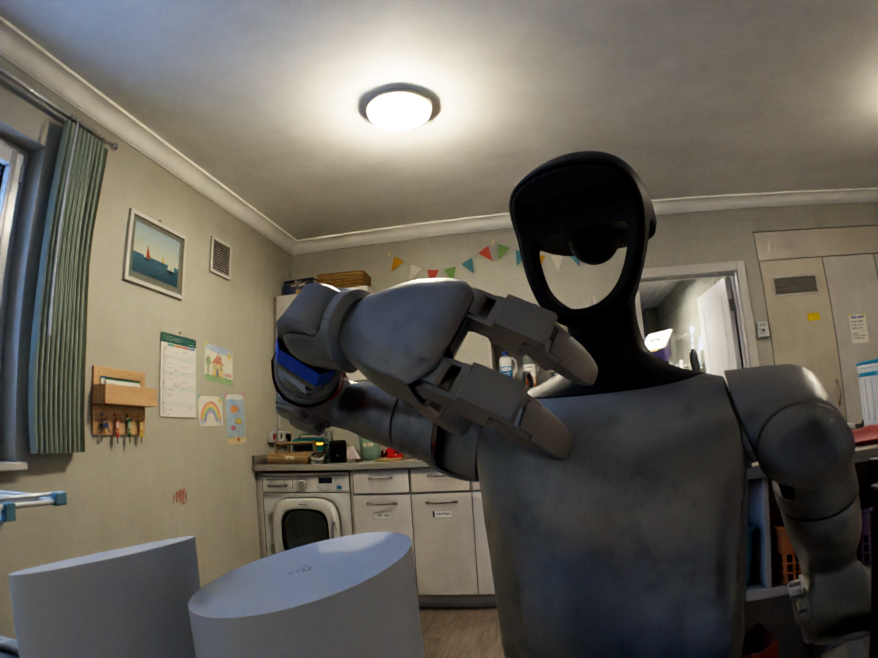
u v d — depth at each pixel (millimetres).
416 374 312
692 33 1952
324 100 2333
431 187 3368
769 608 1592
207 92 2143
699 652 312
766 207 3669
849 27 1806
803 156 3022
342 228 3941
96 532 1906
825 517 340
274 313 3786
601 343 416
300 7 1727
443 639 2533
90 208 1981
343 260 4098
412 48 2030
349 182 3202
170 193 2643
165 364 2520
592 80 2303
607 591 338
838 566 363
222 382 3045
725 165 3179
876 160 3020
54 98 1806
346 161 2936
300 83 2183
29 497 1091
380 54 2050
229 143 2594
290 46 1933
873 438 1431
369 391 523
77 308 1879
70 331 1837
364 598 183
